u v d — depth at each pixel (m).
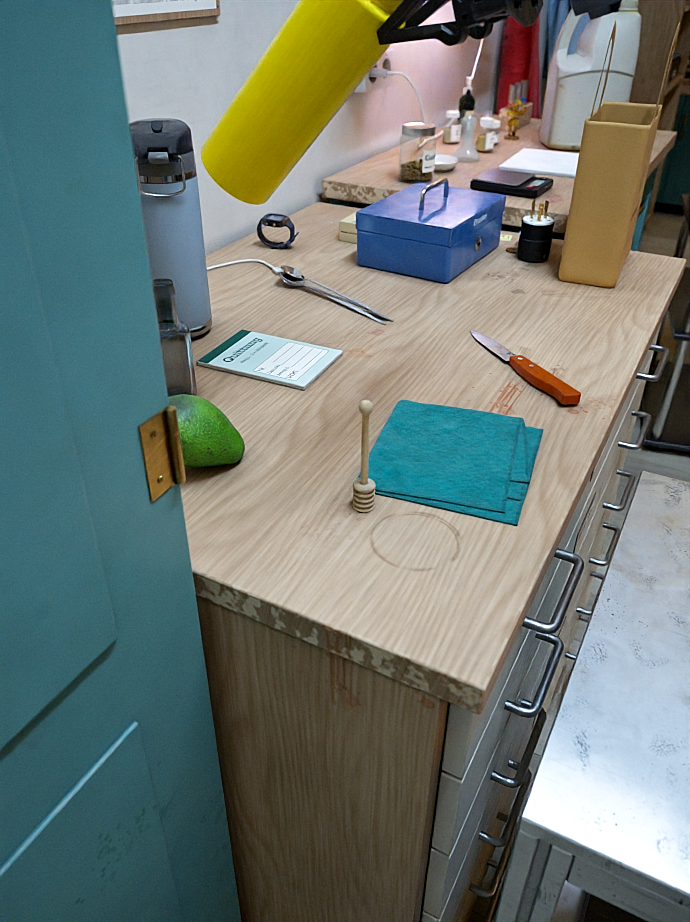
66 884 0.538
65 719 0.492
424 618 0.572
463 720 0.591
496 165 1.629
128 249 0.427
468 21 0.555
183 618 0.589
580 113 1.697
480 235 1.207
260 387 0.875
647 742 0.570
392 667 0.553
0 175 0.338
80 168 0.382
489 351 0.957
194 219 0.901
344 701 0.610
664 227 4.264
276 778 0.728
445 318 1.043
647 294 1.121
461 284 1.151
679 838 0.508
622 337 0.994
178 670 0.604
